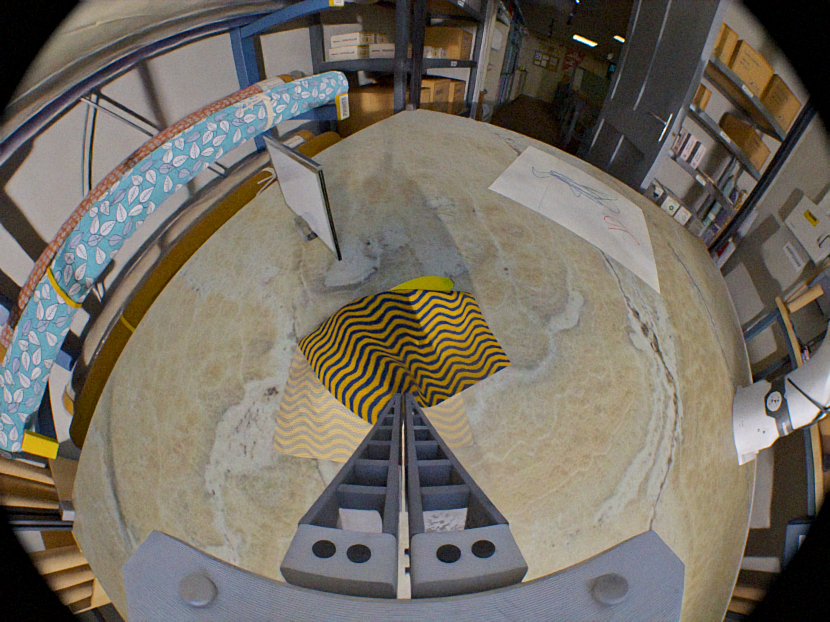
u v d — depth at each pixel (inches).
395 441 3.15
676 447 6.70
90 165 6.57
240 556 4.61
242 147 25.42
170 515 4.61
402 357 8.10
